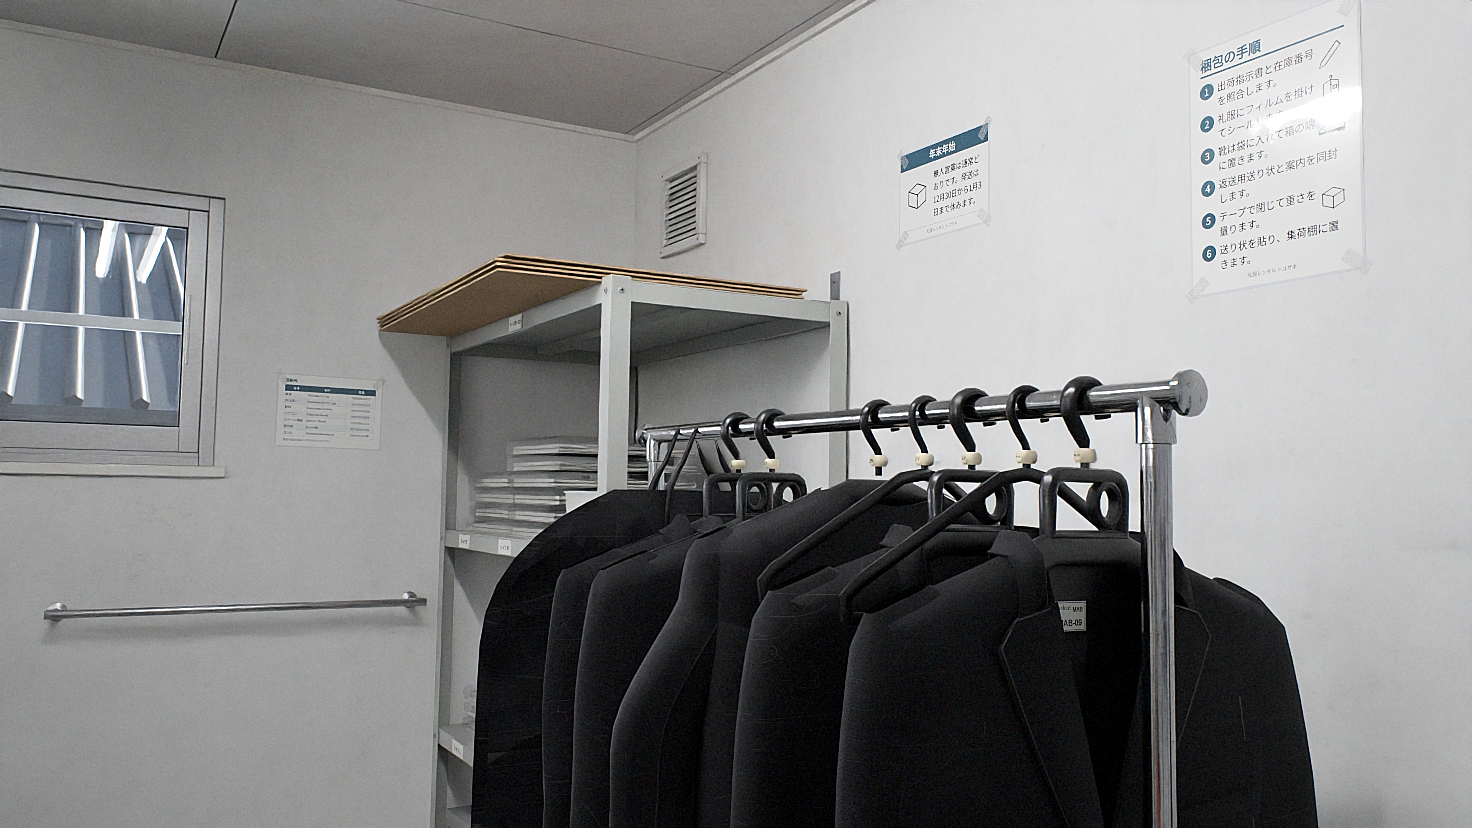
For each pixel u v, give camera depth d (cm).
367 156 262.8
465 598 268.9
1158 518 96.6
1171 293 149.8
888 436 199.7
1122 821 100.9
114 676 233.6
